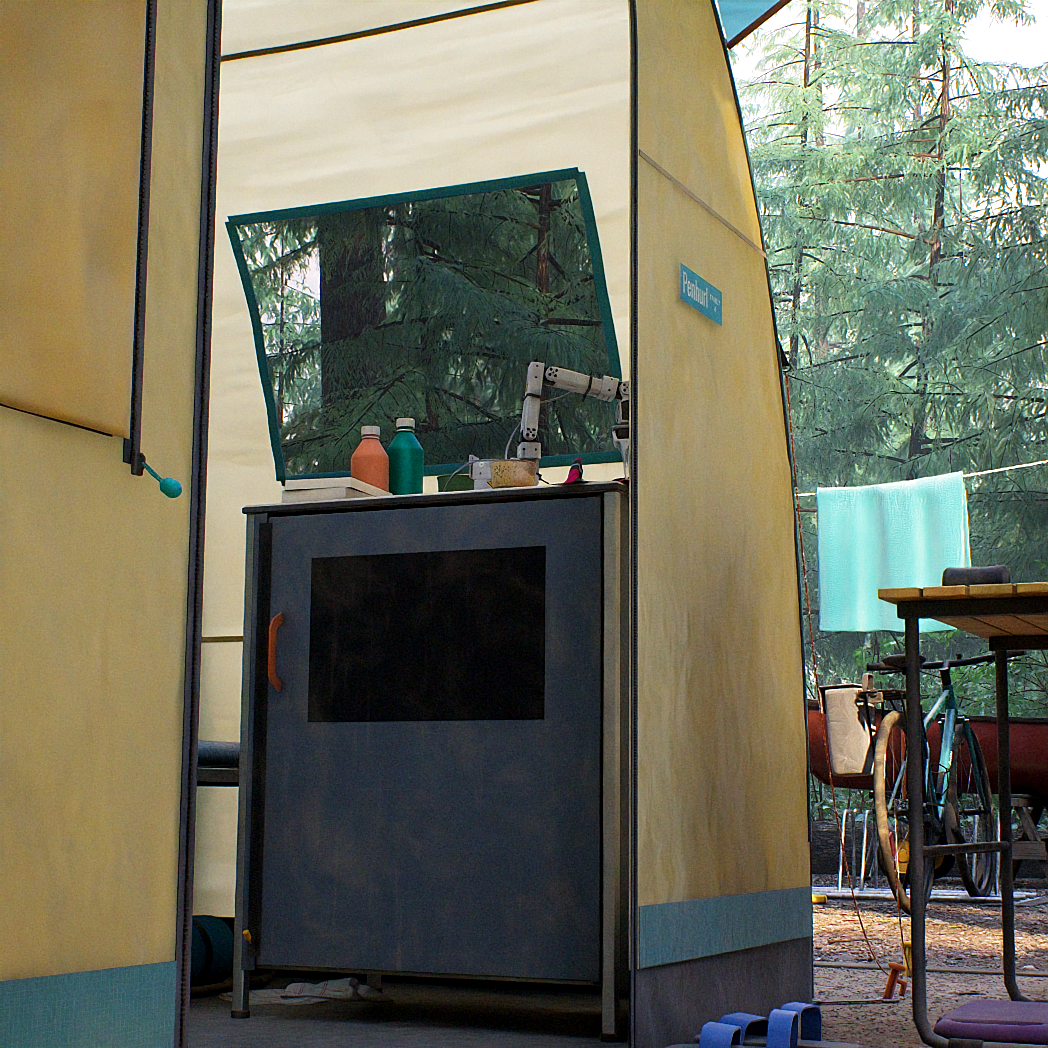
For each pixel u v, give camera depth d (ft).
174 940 5.916
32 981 5.283
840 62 72.636
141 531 5.854
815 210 72.770
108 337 5.721
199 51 6.290
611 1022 9.820
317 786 10.704
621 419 11.331
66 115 5.623
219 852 13.595
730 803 10.632
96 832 5.599
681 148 10.411
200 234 6.223
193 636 6.065
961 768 30.646
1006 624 11.117
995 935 18.599
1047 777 29.974
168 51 6.126
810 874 11.952
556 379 11.322
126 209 5.845
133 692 5.782
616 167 11.757
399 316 12.657
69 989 5.422
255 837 10.818
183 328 6.137
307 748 10.764
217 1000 11.693
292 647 10.893
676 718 9.956
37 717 5.390
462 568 10.503
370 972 10.448
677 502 10.115
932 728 30.812
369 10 11.585
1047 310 52.437
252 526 11.139
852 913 22.356
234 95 12.301
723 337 10.895
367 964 10.426
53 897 5.404
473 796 10.294
